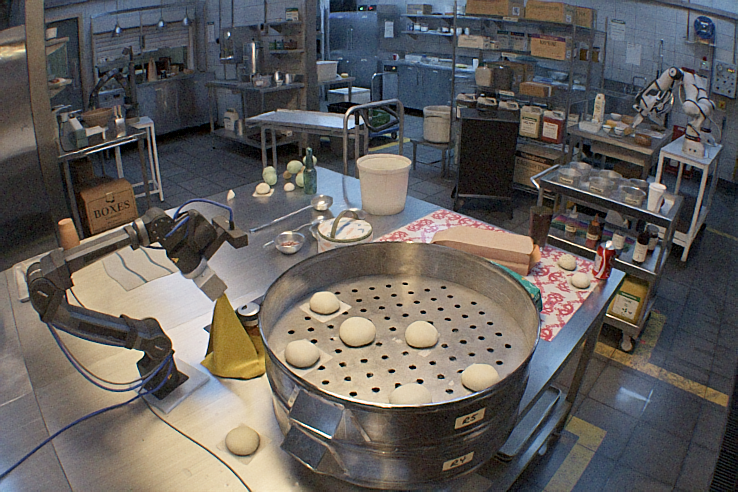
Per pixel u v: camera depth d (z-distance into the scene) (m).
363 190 1.817
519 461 1.410
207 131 6.644
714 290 2.715
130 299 1.250
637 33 5.137
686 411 1.761
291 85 4.826
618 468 1.541
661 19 4.815
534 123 3.820
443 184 4.523
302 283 1.027
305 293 1.044
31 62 2.041
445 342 0.899
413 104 7.376
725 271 2.950
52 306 0.677
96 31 5.026
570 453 1.654
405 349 0.880
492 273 1.013
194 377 0.968
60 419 0.793
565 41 3.400
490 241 1.451
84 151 2.596
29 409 0.795
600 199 2.069
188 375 0.972
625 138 3.276
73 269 0.713
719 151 3.136
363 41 7.563
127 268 1.410
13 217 2.232
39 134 2.236
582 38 5.733
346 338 0.882
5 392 0.821
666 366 2.076
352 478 0.734
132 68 3.495
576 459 1.621
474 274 1.056
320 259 1.047
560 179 2.275
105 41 5.283
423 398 0.725
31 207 2.319
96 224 2.905
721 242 3.419
